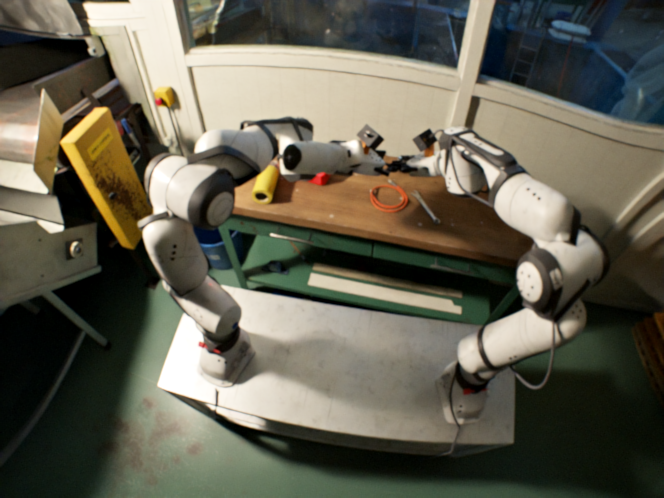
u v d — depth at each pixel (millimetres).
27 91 1376
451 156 780
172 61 1274
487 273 1278
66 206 2376
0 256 995
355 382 1083
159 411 1527
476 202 1291
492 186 664
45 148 1069
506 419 984
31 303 1699
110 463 1336
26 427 1188
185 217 632
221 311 809
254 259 1850
